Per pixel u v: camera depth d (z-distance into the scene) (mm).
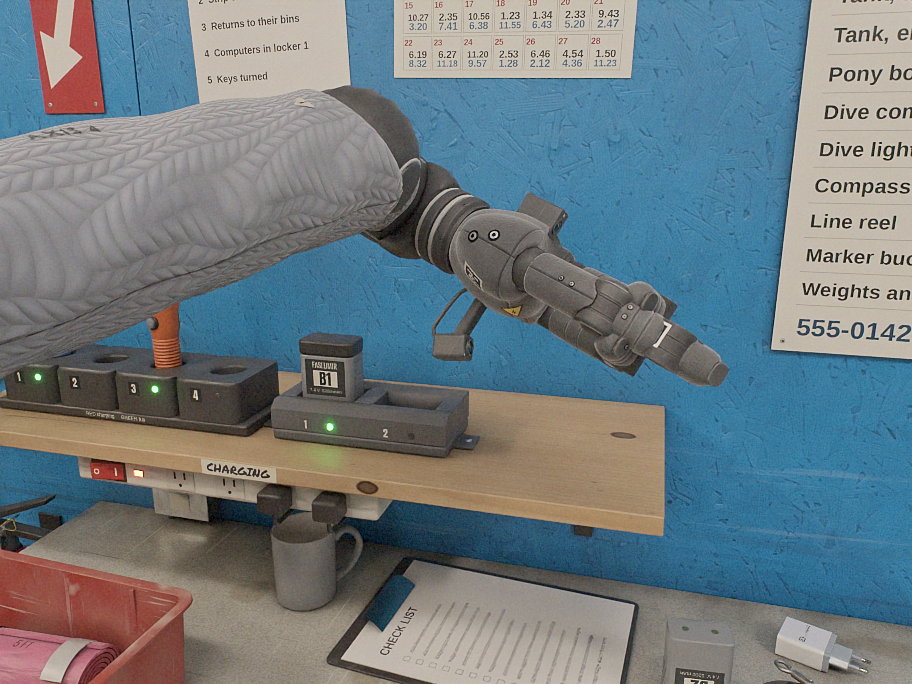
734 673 788
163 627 687
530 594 919
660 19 779
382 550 1027
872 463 833
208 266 336
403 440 737
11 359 267
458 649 819
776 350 831
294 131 378
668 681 718
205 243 329
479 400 899
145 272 305
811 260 791
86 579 771
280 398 777
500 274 460
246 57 917
